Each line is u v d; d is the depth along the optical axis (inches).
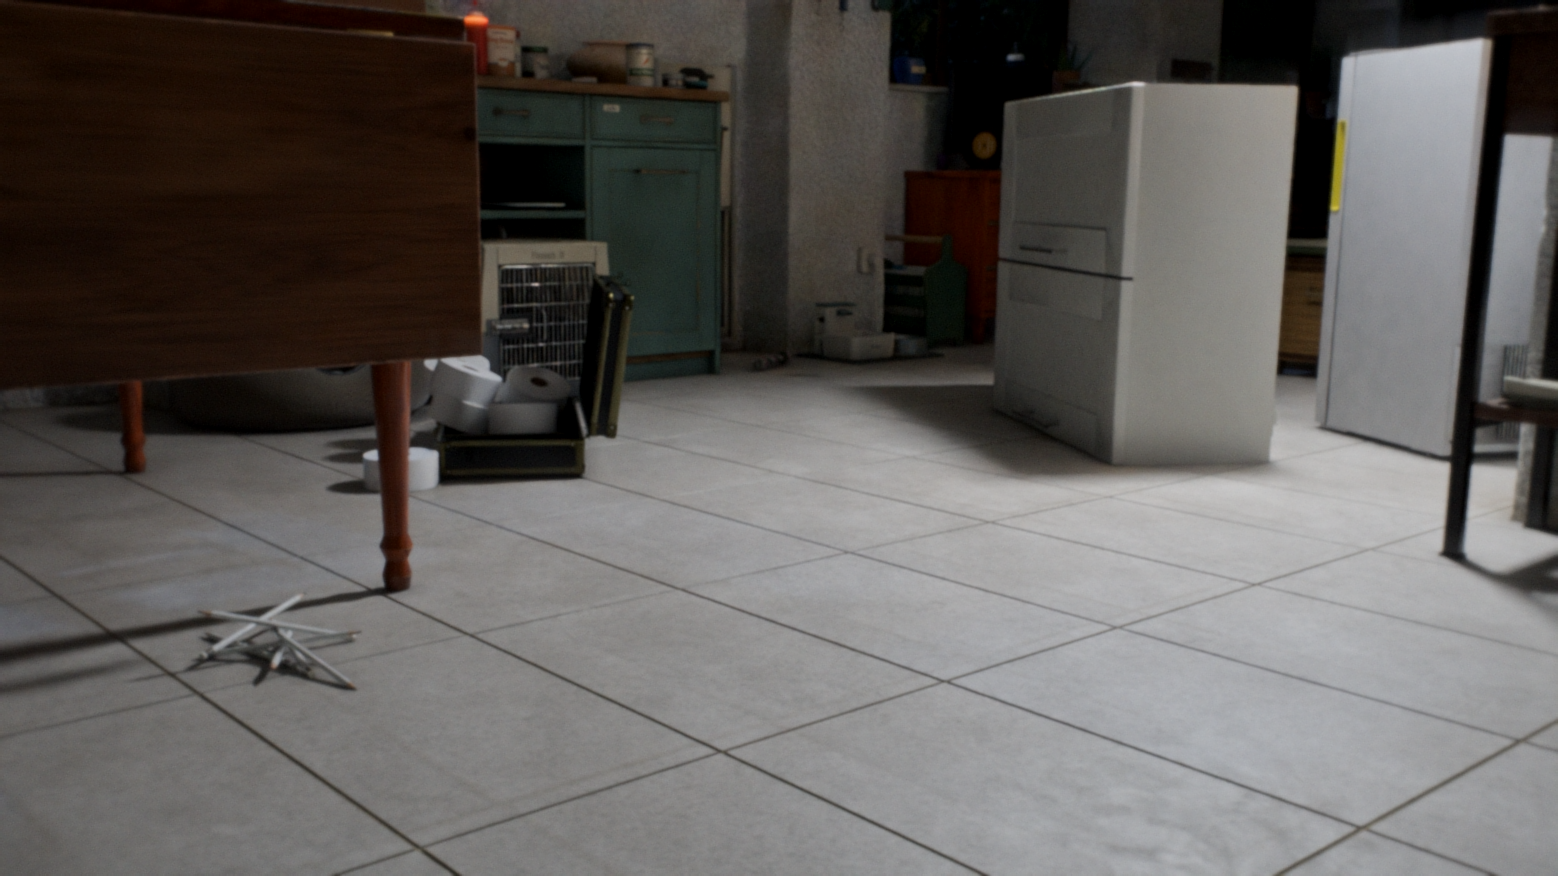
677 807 52.92
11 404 139.34
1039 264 136.81
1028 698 64.66
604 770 56.15
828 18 188.07
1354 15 291.67
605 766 56.53
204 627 73.31
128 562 85.31
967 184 204.81
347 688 64.78
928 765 57.08
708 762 57.03
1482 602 81.03
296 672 66.97
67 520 95.37
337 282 71.01
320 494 104.03
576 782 55.01
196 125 65.71
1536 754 59.41
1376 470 118.44
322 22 70.12
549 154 160.27
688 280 166.91
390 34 72.18
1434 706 64.62
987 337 217.40
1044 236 132.57
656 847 49.75
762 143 190.64
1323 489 110.66
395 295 73.10
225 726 60.25
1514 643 73.82
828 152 191.23
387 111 71.53
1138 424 118.61
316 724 60.53
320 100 69.27
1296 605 79.81
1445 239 120.98
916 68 213.32
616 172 158.43
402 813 52.21
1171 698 64.97
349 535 92.30
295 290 69.69
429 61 72.63
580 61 166.49
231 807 52.60
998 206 204.92
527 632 73.05
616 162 157.96
